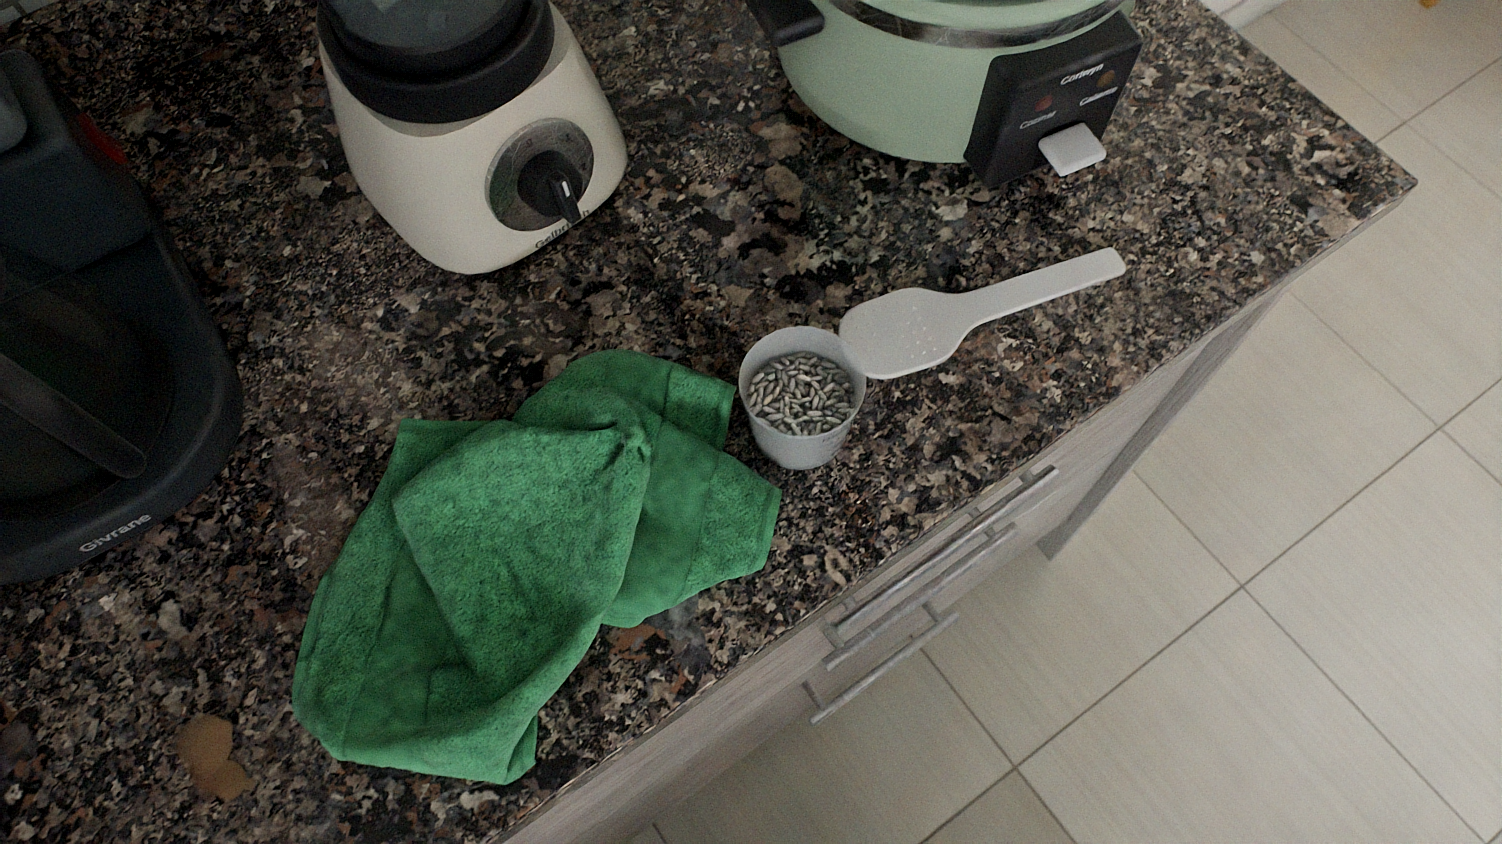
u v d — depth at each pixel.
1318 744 1.435
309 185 0.701
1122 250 0.681
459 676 0.550
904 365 0.640
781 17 0.612
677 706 0.561
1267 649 1.489
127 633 0.575
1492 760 1.427
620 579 0.558
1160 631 1.499
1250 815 1.397
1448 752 1.431
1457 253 1.768
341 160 0.710
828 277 0.672
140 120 0.724
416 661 0.565
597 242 0.683
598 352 0.634
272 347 0.650
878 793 1.407
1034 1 0.568
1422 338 1.700
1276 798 1.406
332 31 0.562
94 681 0.565
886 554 0.595
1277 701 1.459
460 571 0.566
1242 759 1.427
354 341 0.652
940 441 0.624
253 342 0.651
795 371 0.599
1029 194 0.699
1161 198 0.698
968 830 1.388
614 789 0.884
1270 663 1.481
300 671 0.562
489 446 0.570
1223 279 0.672
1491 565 1.541
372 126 0.576
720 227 0.688
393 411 0.632
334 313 0.660
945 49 0.592
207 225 0.688
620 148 0.668
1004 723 1.446
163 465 0.574
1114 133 0.721
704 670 0.568
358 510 0.606
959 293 0.667
